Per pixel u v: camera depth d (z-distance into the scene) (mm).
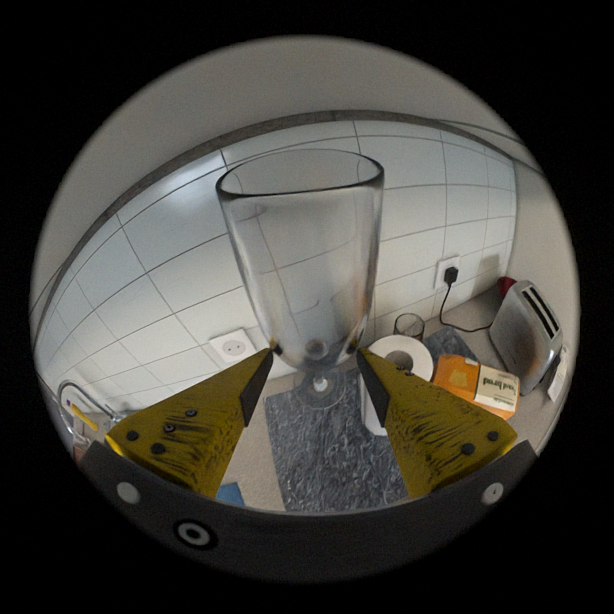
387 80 66
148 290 318
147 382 469
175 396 64
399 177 296
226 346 436
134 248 263
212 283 348
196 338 415
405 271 434
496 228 410
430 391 66
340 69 55
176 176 221
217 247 311
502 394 249
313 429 434
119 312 321
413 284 465
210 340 417
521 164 198
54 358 288
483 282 547
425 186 312
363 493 297
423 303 520
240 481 361
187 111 71
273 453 406
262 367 104
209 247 308
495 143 176
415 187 311
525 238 384
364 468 340
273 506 307
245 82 60
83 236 200
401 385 75
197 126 117
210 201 263
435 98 77
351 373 519
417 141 249
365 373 105
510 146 108
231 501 316
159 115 52
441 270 446
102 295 285
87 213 118
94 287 267
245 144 222
